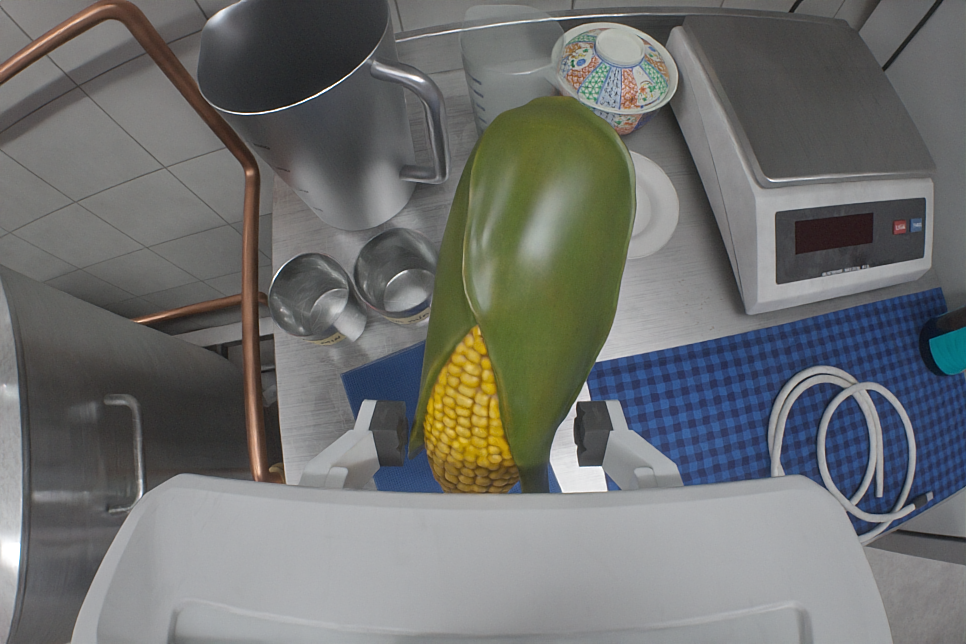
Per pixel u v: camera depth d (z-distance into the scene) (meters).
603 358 0.409
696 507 0.107
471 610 0.087
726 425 0.387
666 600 0.087
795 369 0.396
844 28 0.386
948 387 0.379
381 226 0.452
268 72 0.350
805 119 0.351
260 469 0.465
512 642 0.083
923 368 0.386
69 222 0.629
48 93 0.382
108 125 0.472
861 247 0.364
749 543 0.096
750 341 0.405
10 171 0.463
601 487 0.381
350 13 0.325
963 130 0.349
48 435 0.315
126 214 0.664
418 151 0.473
